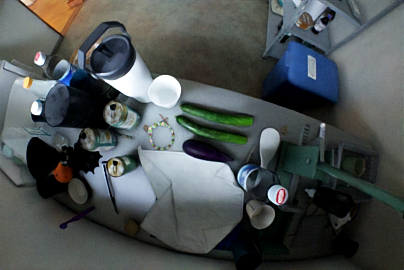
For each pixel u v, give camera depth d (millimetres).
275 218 445
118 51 239
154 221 448
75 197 439
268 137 461
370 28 437
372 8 368
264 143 459
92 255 299
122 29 213
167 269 352
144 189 456
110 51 250
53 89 273
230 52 1305
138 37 1310
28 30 792
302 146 377
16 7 507
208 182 457
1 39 524
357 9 456
